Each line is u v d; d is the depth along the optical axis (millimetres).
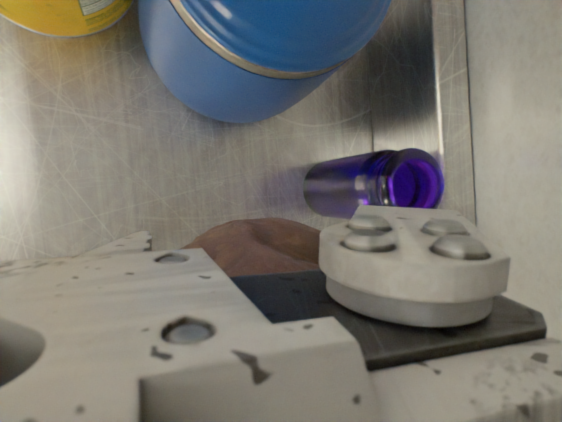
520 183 179
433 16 187
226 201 217
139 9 160
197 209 212
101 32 194
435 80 190
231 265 97
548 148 165
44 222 189
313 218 235
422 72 197
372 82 239
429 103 195
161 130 205
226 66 130
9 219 184
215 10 115
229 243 104
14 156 184
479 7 190
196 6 114
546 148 166
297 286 53
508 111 181
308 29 122
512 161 182
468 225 58
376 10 132
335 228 54
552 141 164
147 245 90
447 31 189
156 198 205
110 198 198
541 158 169
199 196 212
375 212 67
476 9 192
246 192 221
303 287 53
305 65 126
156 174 205
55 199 190
